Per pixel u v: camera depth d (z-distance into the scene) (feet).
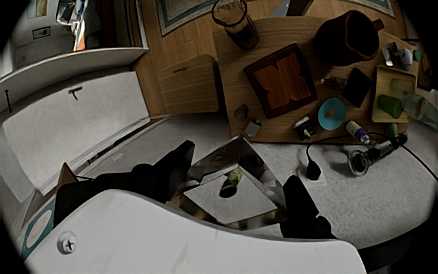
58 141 2.014
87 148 3.160
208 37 3.156
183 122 3.237
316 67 0.826
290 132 1.284
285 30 0.775
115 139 4.507
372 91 0.562
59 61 1.194
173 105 2.627
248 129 1.398
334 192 0.635
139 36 3.502
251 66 1.054
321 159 0.999
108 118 4.033
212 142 1.870
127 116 4.943
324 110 0.971
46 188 1.334
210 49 3.363
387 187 0.320
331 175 0.783
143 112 5.818
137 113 5.472
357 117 0.790
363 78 0.555
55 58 0.980
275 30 0.816
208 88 2.102
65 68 1.668
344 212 0.459
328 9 1.232
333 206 0.546
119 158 1.988
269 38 0.885
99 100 3.543
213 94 2.126
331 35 0.402
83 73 2.841
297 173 0.959
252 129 1.376
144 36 3.766
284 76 0.981
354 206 0.442
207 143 1.872
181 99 2.457
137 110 5.457
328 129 0.988
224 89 1.364
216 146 1.736
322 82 0.814
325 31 0.443
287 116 1.214
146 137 2.781
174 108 2.659
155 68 4.518
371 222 0.256
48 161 1.576
